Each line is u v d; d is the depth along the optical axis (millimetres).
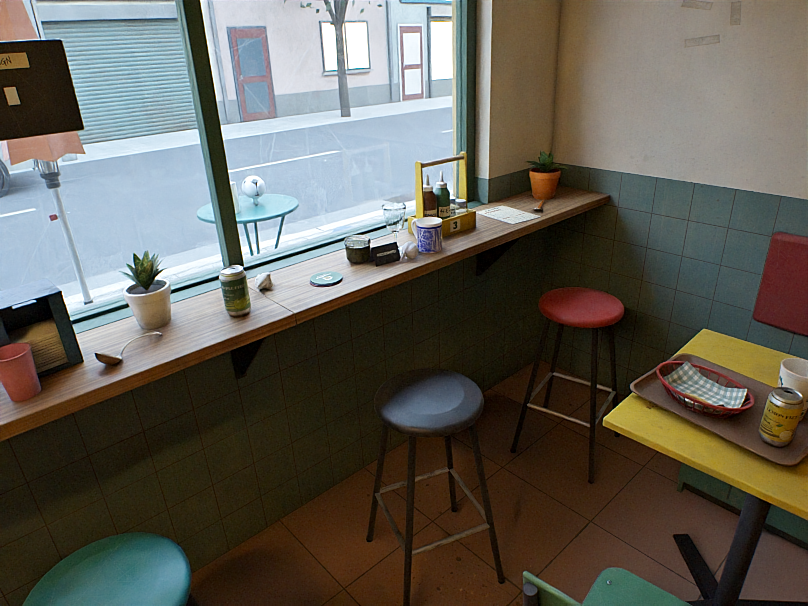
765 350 1548
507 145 2288
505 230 1967
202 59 1448
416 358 2289
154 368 1205
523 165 2401
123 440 1528
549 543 1880
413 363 2286
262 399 1815
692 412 1302
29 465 1375
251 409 1797
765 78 1815
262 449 1876
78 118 1266
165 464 1640
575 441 2354
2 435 1033
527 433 2417
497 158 2269
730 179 1997
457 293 2348
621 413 1318
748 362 1495
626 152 2258
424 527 1967
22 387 1087
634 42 2094
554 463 2238
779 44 1756
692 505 2000
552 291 2153
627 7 2071
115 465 1533
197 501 1756
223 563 1856
